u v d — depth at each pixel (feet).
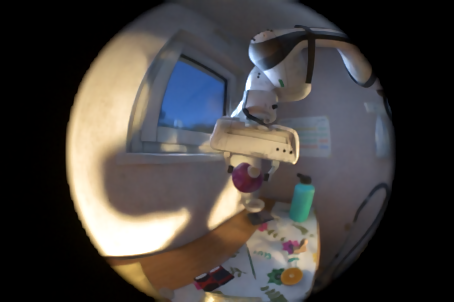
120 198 0.416
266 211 1.674
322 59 1.030
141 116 0.723
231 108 1.932
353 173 0.937
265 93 0.575
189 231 0.949
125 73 0.329
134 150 0.742
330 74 1.054
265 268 0.482
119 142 0.455
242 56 1.947
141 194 0.599
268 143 0.609
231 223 1.411
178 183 0.920
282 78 0.424
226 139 0.680
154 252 0.493
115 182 0.404
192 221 1.007
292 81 0.415
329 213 1.224
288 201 2.041
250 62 2.330
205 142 1.462
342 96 1.001
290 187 2.050
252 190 0.588
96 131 0.239
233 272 0.474
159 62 0.750
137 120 0.741
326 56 0.873
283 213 1.564
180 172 0.945
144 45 0.317
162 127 0.951
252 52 0.342
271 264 0.520
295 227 1.071
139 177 0.605
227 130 0.697
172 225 0.792
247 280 0.353
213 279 0.362
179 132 1.131
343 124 1.133
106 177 0.331
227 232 1.178
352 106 0.843
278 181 2.275
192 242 0.885
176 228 0.822
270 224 1.300
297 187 1.340
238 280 0.362
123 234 0.302
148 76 0.709
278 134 0.600
